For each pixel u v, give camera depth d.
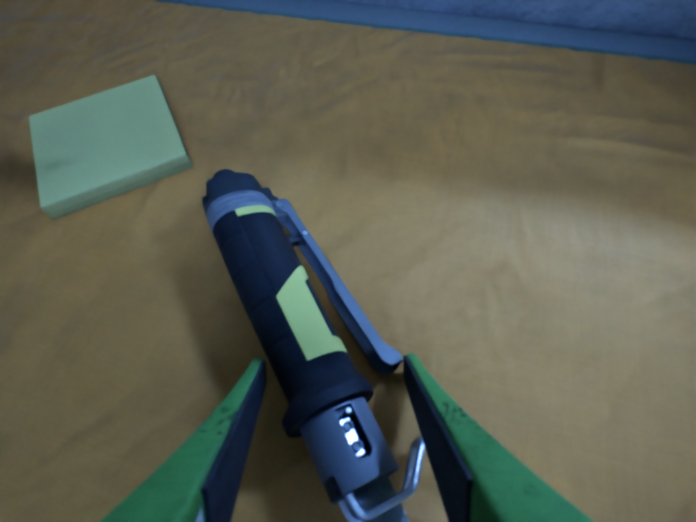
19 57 0.306
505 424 0.165
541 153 0.233
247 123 0.258
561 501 0.081
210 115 0.263
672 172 0.221
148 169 0.229
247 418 0.132
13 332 0.197
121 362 0.187
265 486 0.159
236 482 0.116
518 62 0.271
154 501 0.084
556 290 0.192
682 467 0.155
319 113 0.259
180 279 0.206
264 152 0.245
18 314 0.202
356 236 0.213
